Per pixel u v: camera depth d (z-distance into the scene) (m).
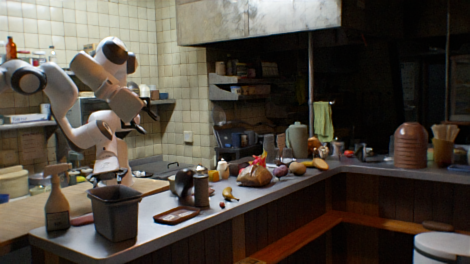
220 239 1.819
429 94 6.713
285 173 2.187
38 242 1.400
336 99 5.026
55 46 3.058
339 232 2.670
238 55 3.809
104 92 1.444
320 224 2.405
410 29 3.675
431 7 3.556
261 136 3.808
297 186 2.058
